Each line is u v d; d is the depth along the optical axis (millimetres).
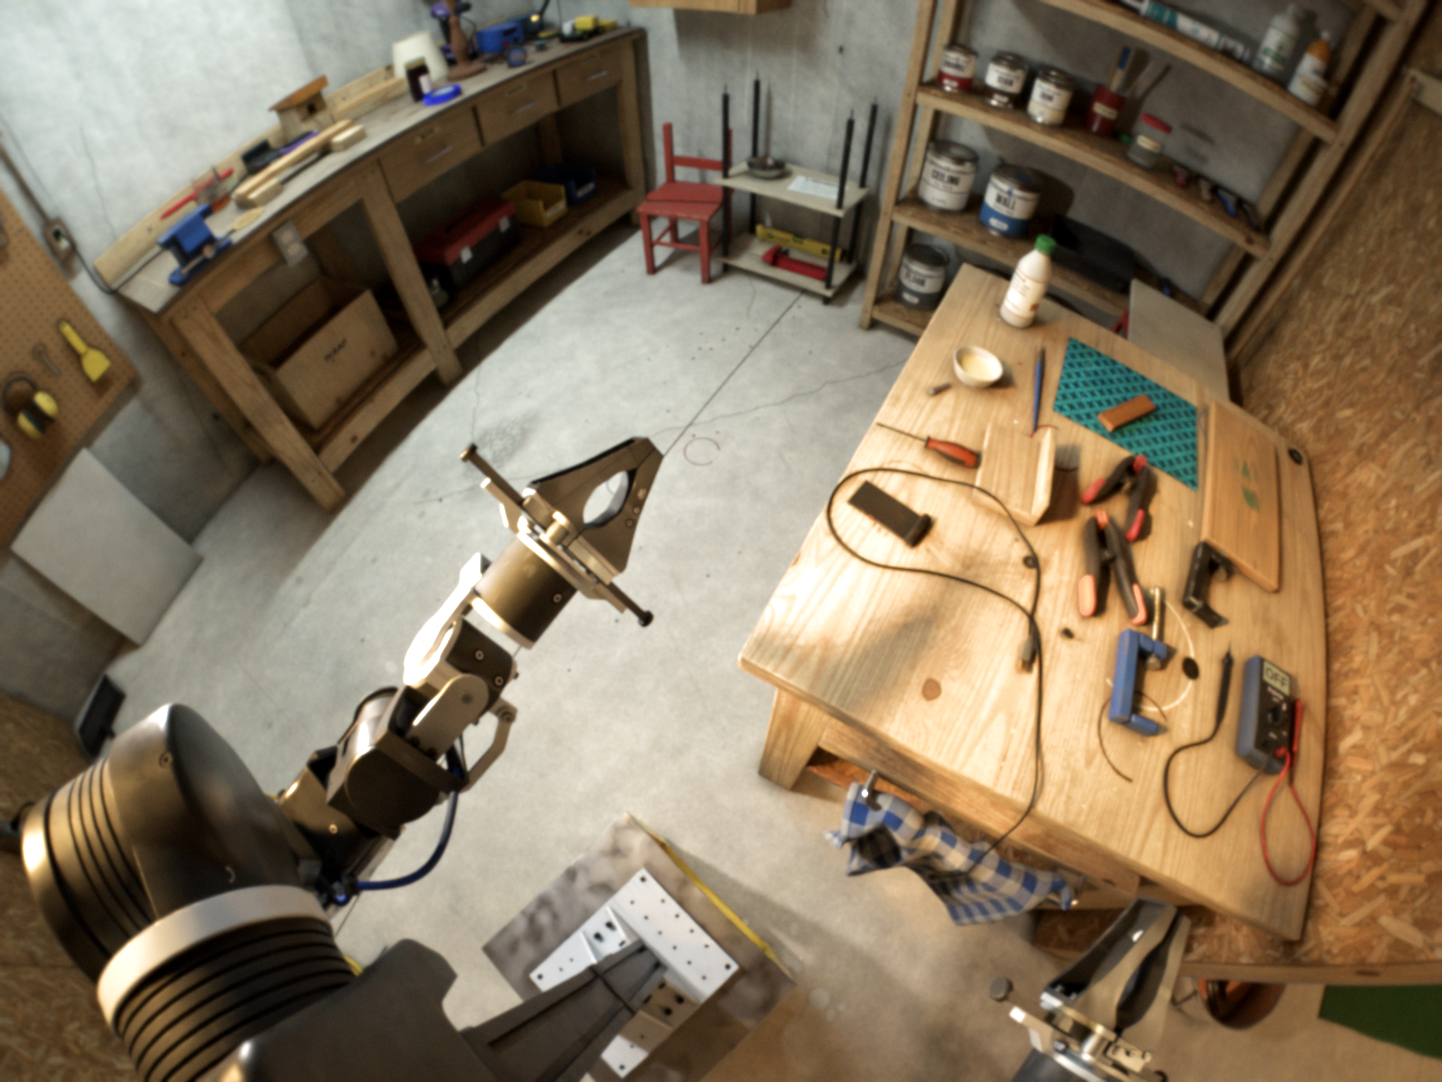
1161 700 590
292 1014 127
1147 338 1117
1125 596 637
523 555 347
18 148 490
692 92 1810
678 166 2143
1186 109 1059
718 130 1920
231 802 165
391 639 1460
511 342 1994
